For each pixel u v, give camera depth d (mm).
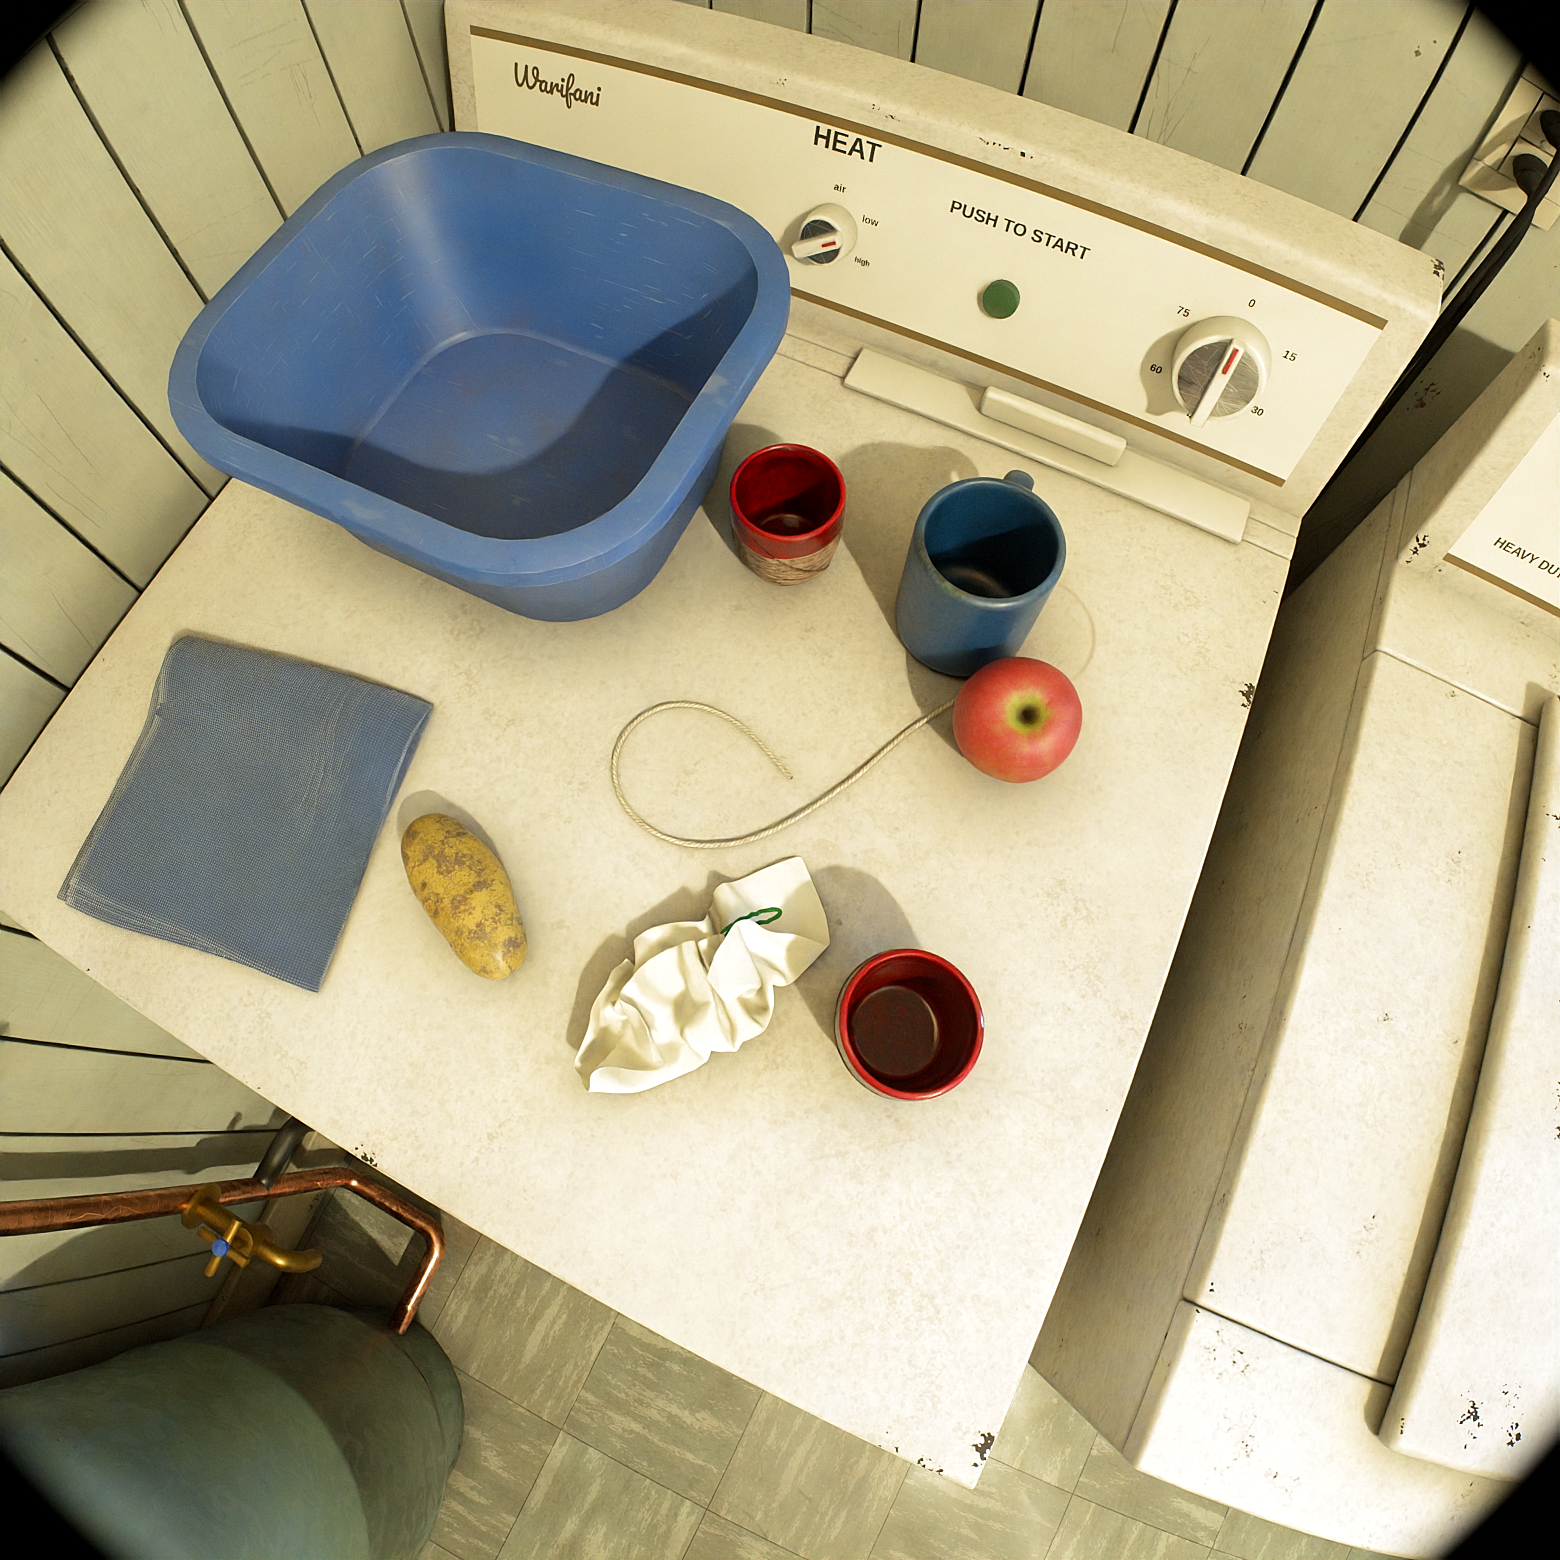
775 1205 441
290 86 521
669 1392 1178
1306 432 540
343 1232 1244
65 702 535
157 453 563
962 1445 402
